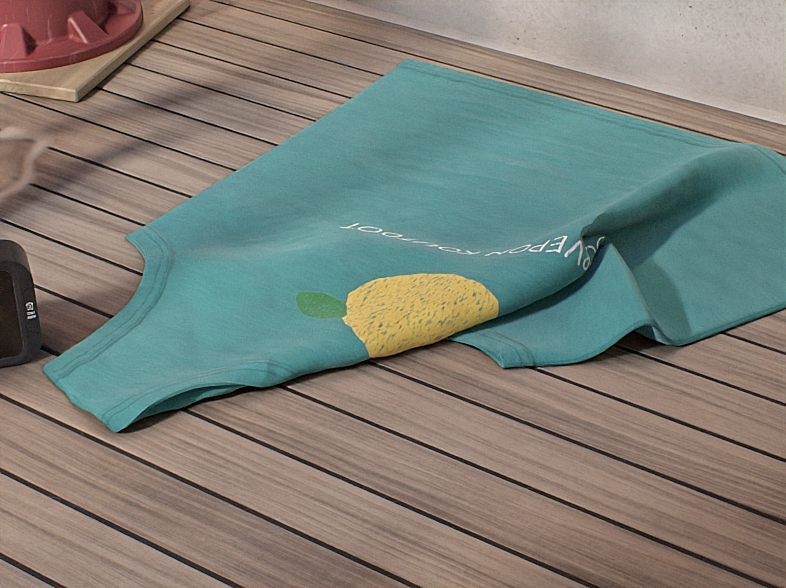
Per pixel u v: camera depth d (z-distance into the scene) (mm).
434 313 999
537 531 857
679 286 1060
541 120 1272
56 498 882
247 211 1146
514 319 1026
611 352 1001
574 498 880
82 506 876
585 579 825
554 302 1042
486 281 1019
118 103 1311
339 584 822
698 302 1043
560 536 853
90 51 1354
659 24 1334
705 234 1118
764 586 820
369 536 853
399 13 1485
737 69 1311
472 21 1442
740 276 1070
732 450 916
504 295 1012
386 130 1258
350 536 853
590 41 1380
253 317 1018
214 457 912
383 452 915
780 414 946
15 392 966
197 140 1253
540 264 1021
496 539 851
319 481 893
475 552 842
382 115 1281
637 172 1197
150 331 1014
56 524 862
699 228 1125
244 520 865
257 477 896
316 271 1051
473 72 1361
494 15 1425
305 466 904
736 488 887
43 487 890
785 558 838
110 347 1000
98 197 1175
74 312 1042
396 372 985
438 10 1458
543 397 960
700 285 1061
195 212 1146
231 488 888
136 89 1334
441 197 1165
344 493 884
